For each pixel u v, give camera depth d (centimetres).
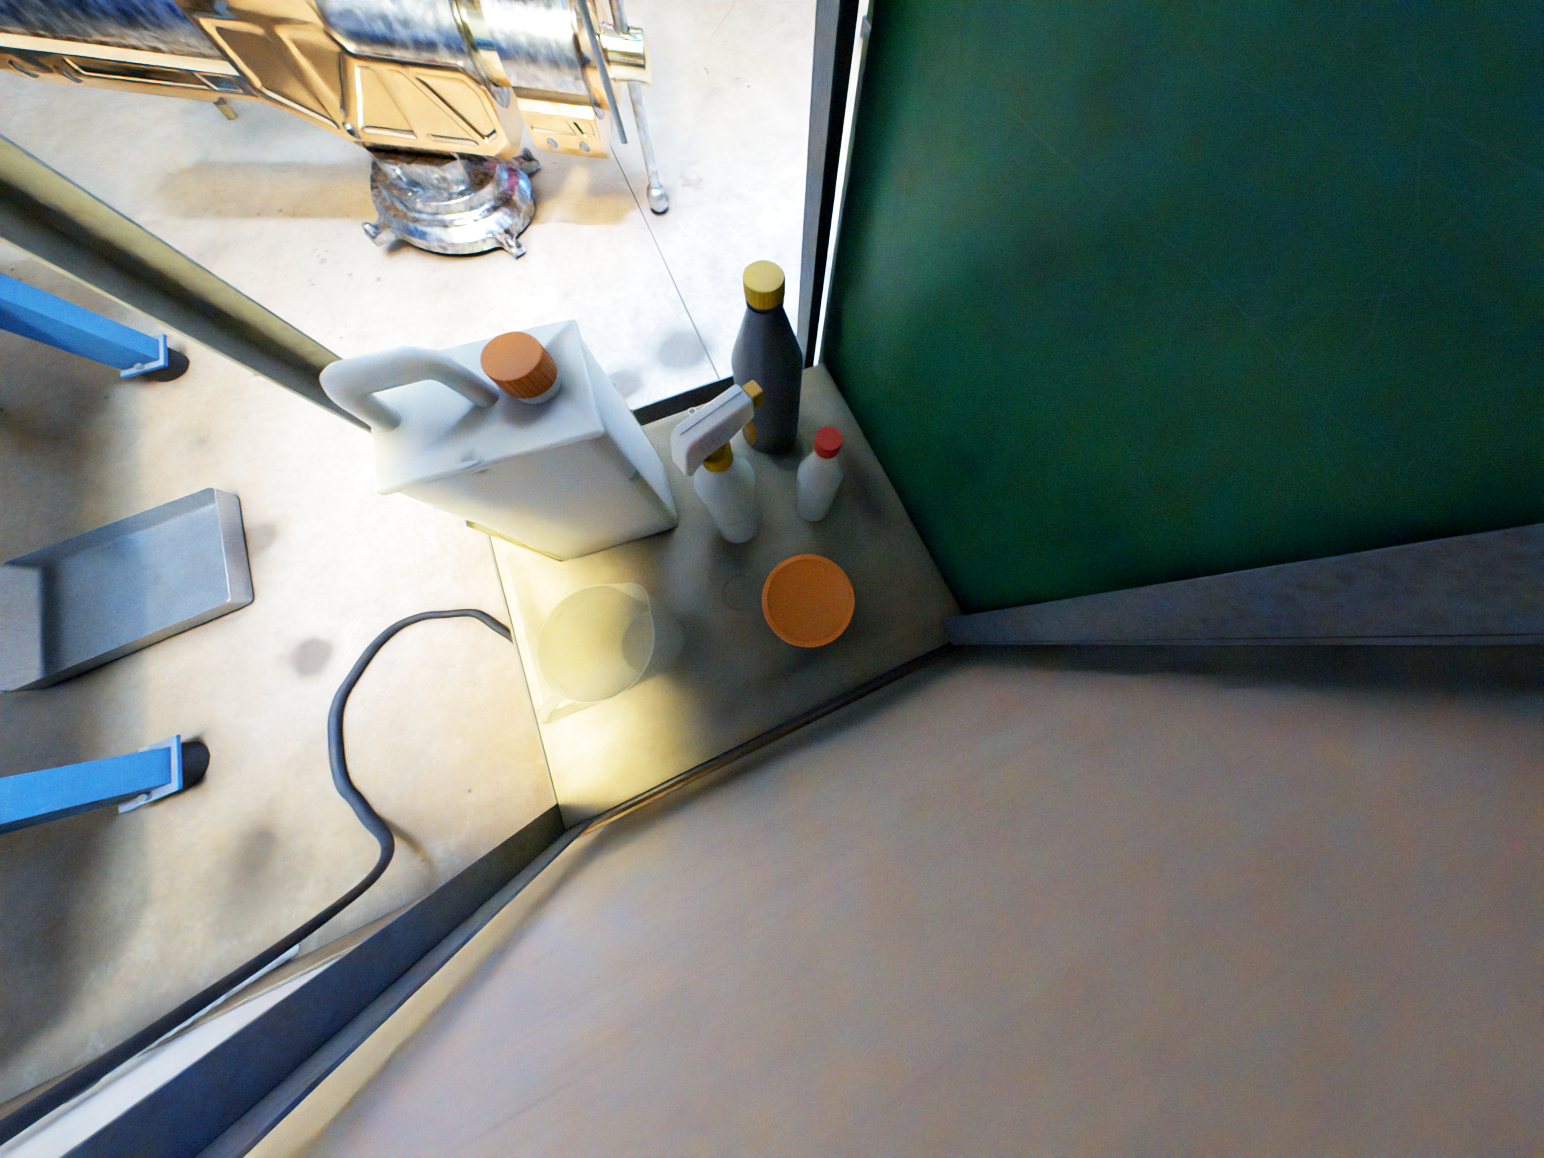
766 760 45.2
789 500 52.5
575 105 67.9
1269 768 14.2
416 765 58.5
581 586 48.5
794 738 49.3
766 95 103.6
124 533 65.7
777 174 95.6
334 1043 19.1
